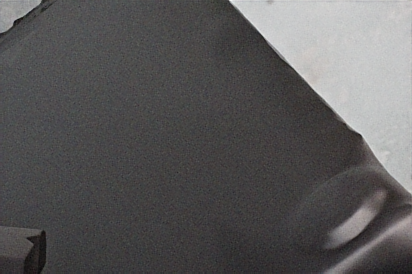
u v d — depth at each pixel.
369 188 0.109
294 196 0.121
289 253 0.111
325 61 0.351
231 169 0.137
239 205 0.128
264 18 0.339
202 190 0.138
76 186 0.171
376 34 0.351
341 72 0.354
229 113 0.153
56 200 0.172
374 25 0.350
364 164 0.117
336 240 0.107
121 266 0.136
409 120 0.368
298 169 0.125
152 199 0.146
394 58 0.357
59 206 0.168
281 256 0.112
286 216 0.118
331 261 0.105
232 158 0.140
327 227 0.108
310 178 0.121
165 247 0.132
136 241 0.139
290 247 0.112
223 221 0.127
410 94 0.364
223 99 0.159
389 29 0.351
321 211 0.112
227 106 0.155
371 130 0.366
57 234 0.159
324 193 0.114
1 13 0.317
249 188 0.130
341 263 0.104
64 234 0.158
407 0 0.349
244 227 0.123
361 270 0.105
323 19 0.344
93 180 0.168
